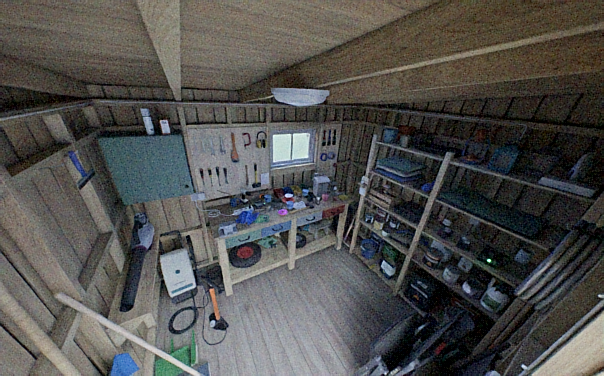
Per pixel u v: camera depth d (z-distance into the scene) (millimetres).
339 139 2882
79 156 1175
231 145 2153
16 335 699
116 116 1667
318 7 476
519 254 1592
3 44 708
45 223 921
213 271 2558
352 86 1462
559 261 550
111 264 1449
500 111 1656
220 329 1934
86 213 1265
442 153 1726
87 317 998
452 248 1710
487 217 1464
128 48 758
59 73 1194
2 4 455
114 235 1421
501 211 1559
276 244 2697
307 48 771
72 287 911
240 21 545
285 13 503
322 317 2095
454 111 1934
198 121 1998
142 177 1658
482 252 1610
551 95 1416
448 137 1959
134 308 1183
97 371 1069
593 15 293
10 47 739
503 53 772
